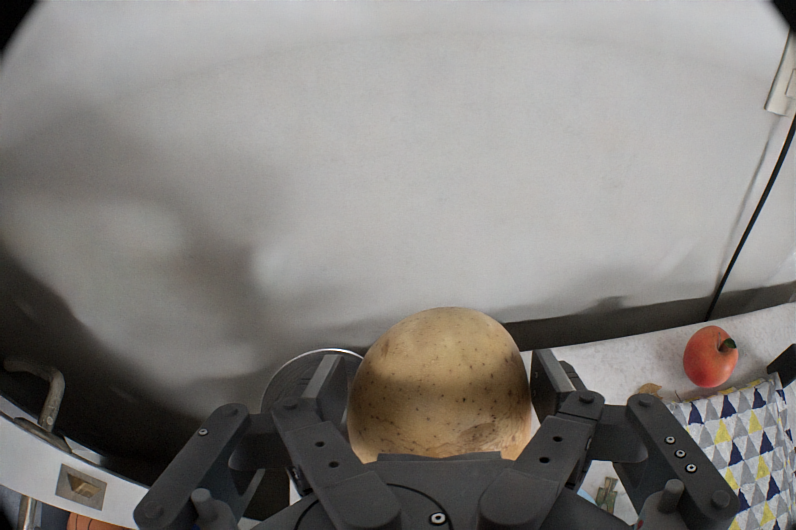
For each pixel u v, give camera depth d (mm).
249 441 113
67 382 582
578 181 300
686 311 489
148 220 298
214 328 437
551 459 82
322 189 294
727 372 292
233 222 312
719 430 289
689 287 439
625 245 365
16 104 178
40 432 208
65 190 255
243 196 292
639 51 206
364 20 195
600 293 431
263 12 183
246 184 283
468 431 134
